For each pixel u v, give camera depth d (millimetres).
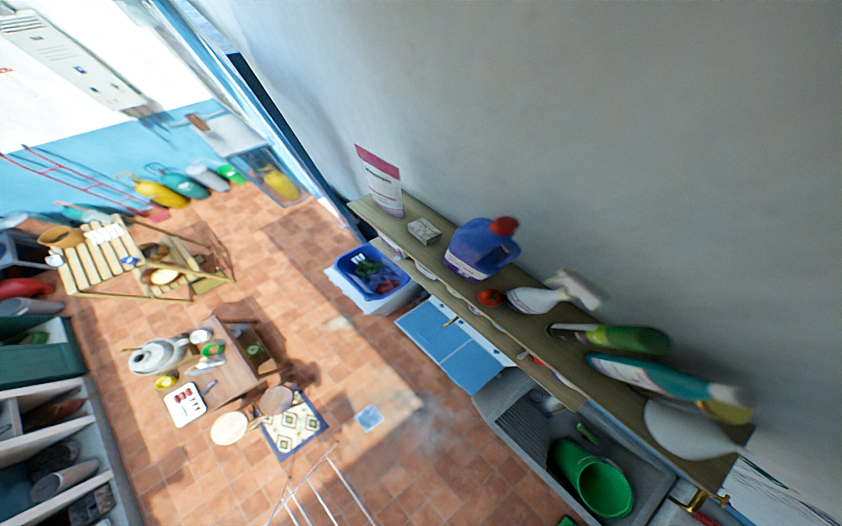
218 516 1476
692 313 320
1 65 1525
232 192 2930
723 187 200
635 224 280
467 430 1699
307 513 1483
